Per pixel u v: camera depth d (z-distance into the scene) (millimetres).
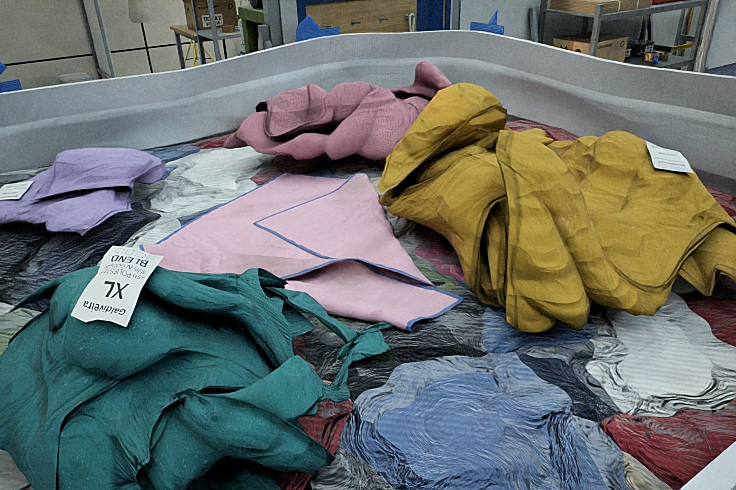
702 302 459
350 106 723
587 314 403
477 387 367
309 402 309
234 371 314
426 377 377
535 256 391
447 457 320
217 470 311
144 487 266
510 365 385
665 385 386
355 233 573
